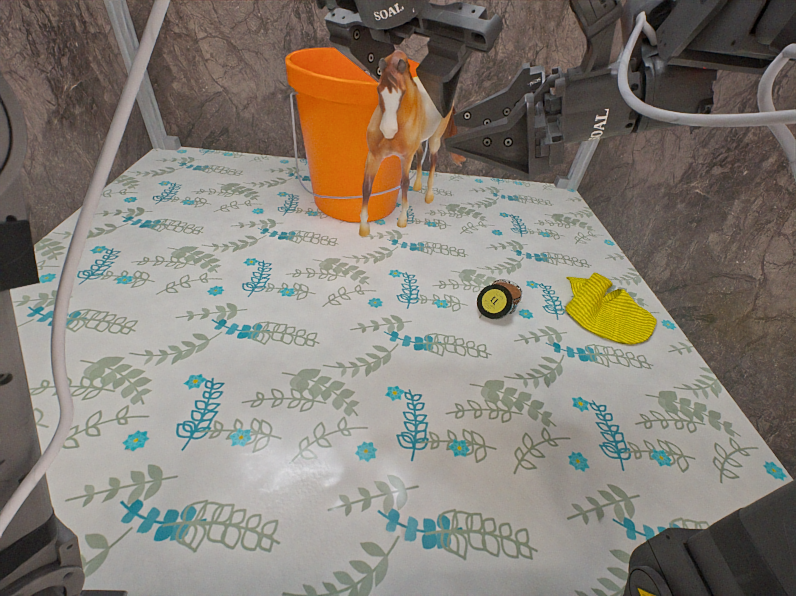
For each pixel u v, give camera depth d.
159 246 0.688
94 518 0.371
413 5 0.271
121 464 0.410
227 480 0.409
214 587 0.342
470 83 0.899
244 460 0.426
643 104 0.224
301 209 0.832
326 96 0.615
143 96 0.897
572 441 0.486
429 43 0.285
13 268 0.140
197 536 0.369
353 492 0.413
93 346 0.516
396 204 0.892
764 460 0.494
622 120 0.309
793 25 0.192
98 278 0.612
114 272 0.626
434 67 0.286
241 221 0.774
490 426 0.489
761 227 0.540
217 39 0.840
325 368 0.529
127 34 0.809
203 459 0.422
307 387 0.504
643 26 0.291
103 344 0.520
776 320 0.511
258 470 0.420
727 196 0.597
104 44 0.782
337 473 0.426
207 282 0.632
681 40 0.255
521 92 0.371
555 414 0.513
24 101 0.618
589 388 0.551
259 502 0.396
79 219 0.175
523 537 0.398
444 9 0.284
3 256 0.136
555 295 0.702
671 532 0.245
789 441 0.485
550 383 0.550
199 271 0.650
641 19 0.291
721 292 0.595
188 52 0.856
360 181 0.735
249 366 0.519
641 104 0.225
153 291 0.604
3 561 0.186
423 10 0.277
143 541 0.361
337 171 0.722
